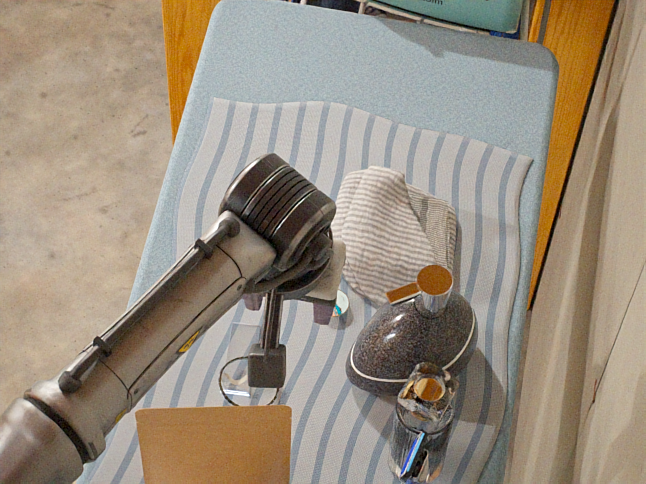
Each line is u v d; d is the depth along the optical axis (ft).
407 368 4.683
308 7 5.636
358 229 4.992
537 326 7.838
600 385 4.735
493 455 4.750
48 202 8.680
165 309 3.108
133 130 8.955
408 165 5.286
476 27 5.662
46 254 8.507
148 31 9.333
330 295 3.628
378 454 4.733
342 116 5.380
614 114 5.770
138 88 9.111
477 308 5.008
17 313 8.311
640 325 4.082
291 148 5.305
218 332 4.928
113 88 9.104
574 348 5.740
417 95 5.446
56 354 8.194
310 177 5.247
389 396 4.836
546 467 6.036
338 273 3.633
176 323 3.105
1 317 8.295
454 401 4.835
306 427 4.770
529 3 5.843
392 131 5.356
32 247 8.526
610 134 5.789
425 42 5.569
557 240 7.498
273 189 3.242
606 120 6.047
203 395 4.813
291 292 3.507
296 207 3.232
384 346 4.672
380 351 4.682
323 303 3.713
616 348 4.502
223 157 5.273
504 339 4.953
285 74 5.471
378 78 5.478
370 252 4.971
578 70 6.786
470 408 4.823
